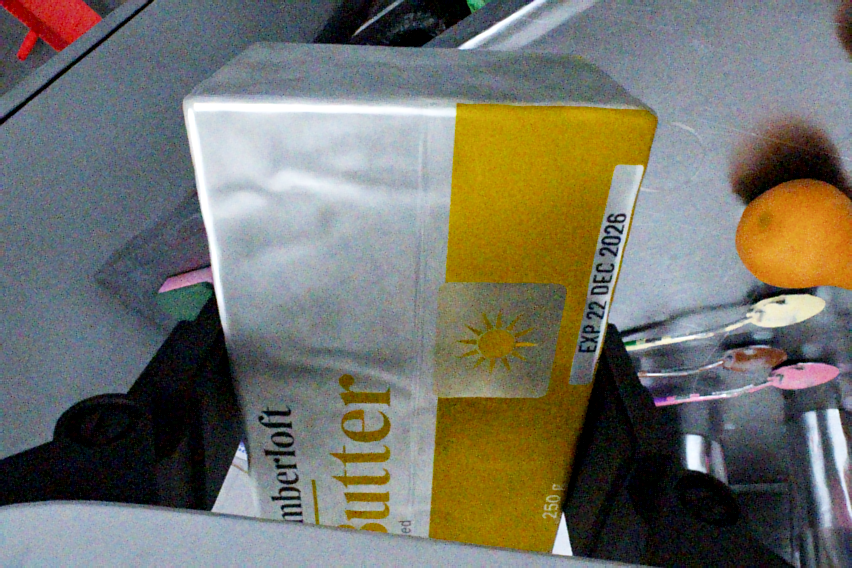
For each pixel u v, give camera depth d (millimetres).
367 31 847
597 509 100
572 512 112
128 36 867
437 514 114
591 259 86
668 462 92
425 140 75
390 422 101
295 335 91
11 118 716
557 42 348
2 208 684
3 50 1680
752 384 542
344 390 97
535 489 112
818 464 512
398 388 97
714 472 602
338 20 1115
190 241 595
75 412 83
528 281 87
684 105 357
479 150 76
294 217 80
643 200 418
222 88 74
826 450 515
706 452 615
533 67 95
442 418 101
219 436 102
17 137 716
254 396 97
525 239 83
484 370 96
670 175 397
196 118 73
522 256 85
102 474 75
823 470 505
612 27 333
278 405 98
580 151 77
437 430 103
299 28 1161
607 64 350
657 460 92
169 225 588
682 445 625
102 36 838
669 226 429
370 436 103
